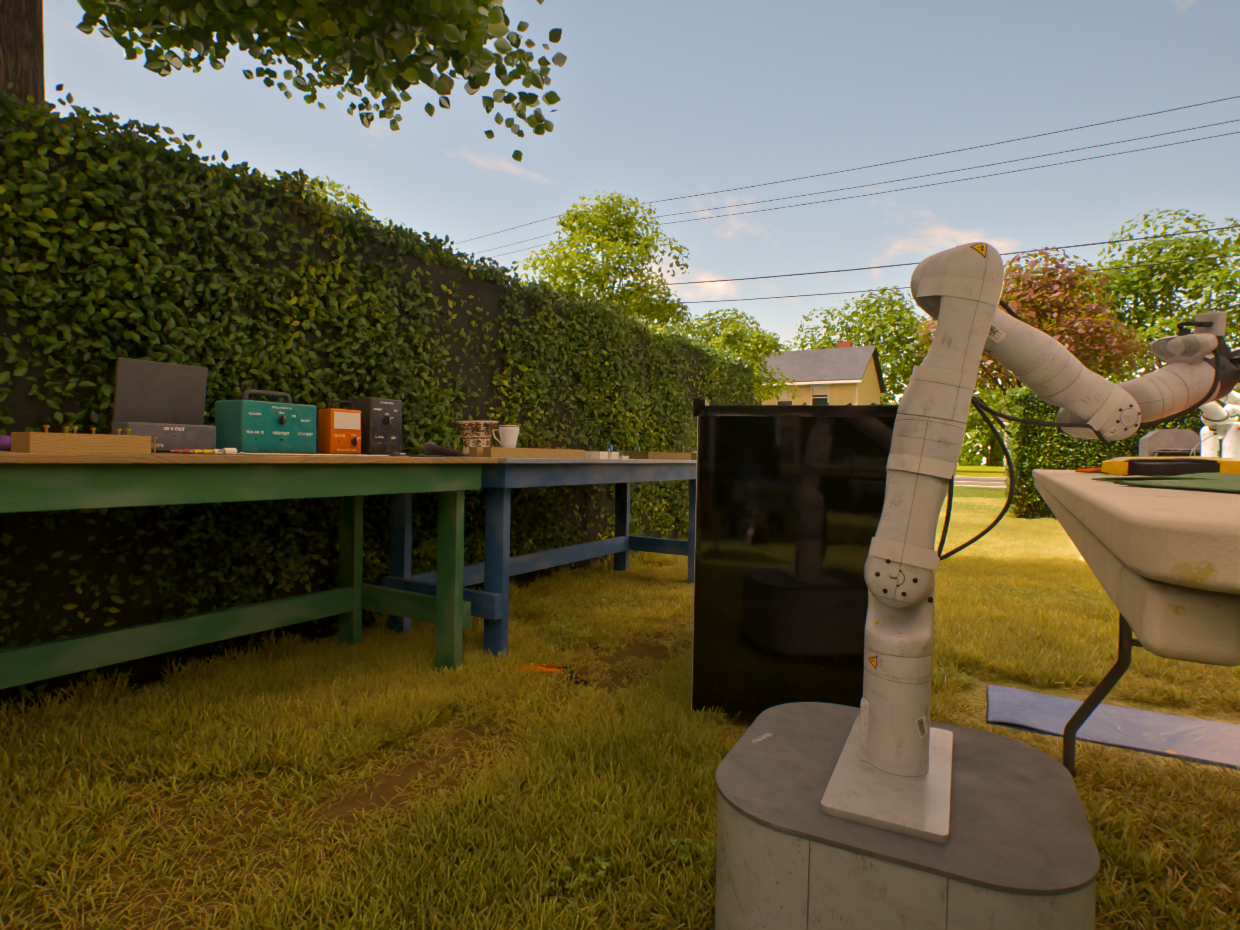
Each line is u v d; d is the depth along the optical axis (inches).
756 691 72.41
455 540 86.37
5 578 70.91
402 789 58.45
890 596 36.49
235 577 91.81
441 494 87.62
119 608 80.01
